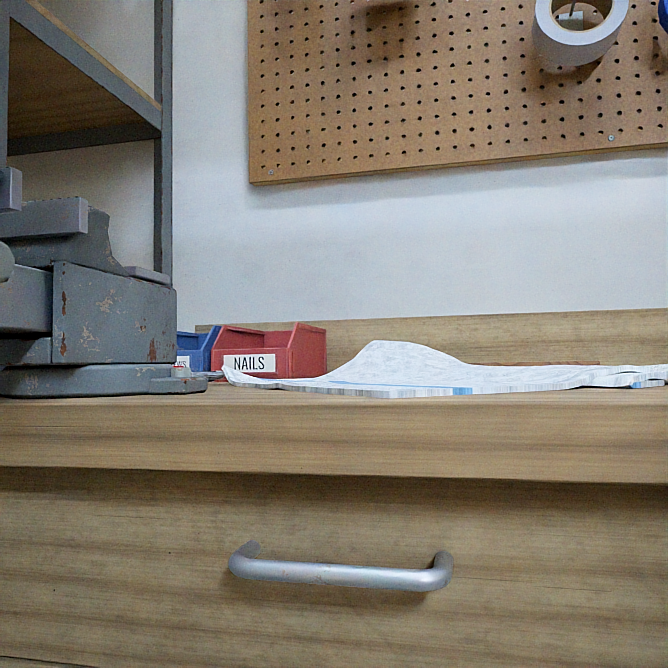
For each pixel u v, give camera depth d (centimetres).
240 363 71.3
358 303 90.7
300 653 32.5
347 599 32.0
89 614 35.7
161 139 96.4
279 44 93.7
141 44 102.7
